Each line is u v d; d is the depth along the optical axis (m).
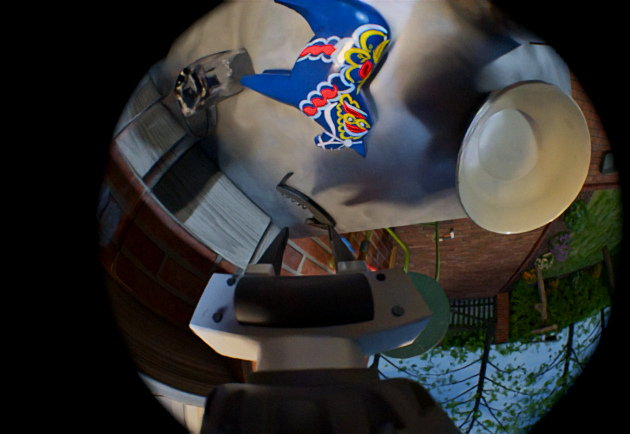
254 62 0.069
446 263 2.043
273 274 0.102
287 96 0.079
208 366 0.098
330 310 0.064
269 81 0.067
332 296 0.067
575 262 0.974
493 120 0.077
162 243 0.138
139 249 0.085
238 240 0.236
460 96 0.077
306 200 0.217
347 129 0.104
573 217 0.531
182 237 0.179
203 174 0.176
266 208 0.276
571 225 0.566
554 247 0.890
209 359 0.116
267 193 0.236
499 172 0.110
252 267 0.095
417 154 0.133
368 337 0.065
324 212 0.236
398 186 0.171
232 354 0.055
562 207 0.062
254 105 0.111
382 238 0.954
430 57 0.059
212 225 0.194
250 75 0.061
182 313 0.145
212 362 0.115
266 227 0.292
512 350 5.879
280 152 0.163
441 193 0.162
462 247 1.648
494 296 2.952
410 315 0.073
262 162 0.180
